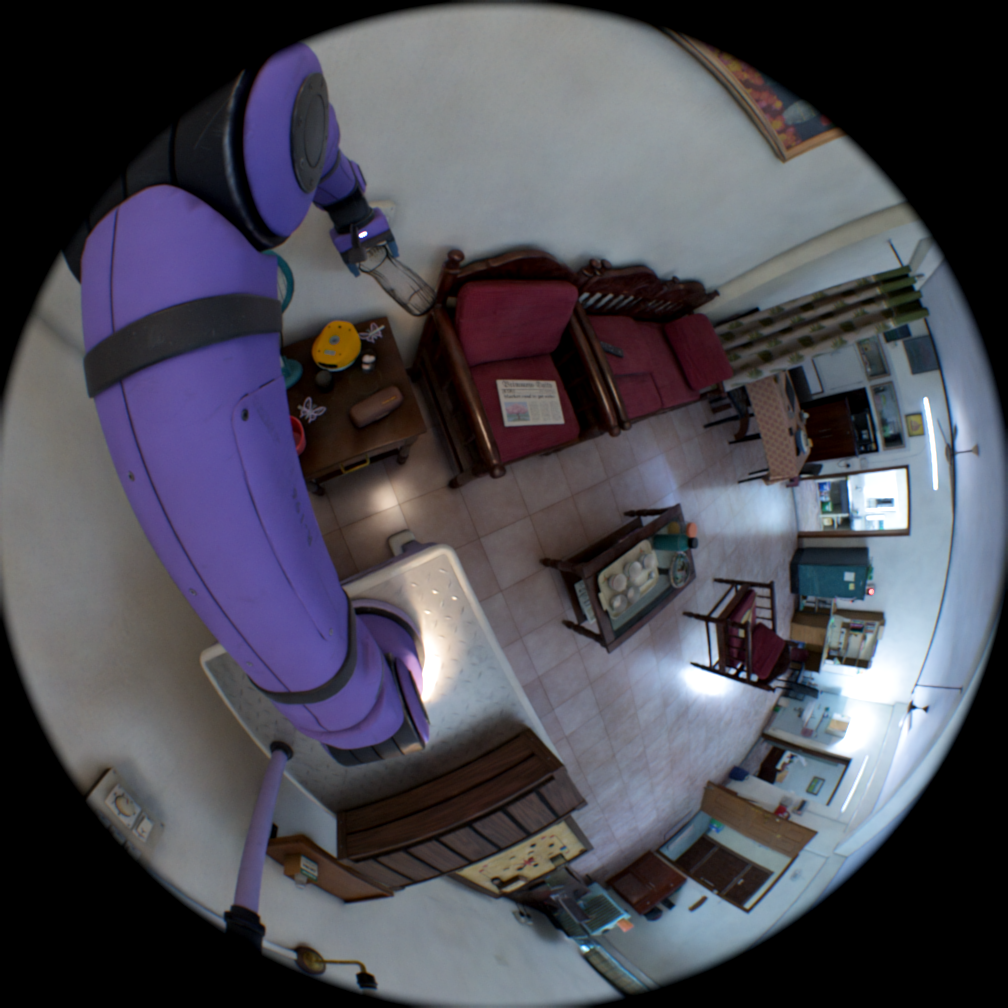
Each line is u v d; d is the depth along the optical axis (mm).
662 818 2219
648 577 1399
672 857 2554
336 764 419
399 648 380
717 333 1565
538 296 883
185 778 201
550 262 787
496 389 1130
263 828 175
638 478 1995
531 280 867
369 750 231
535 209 577
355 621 196
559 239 741
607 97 186
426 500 1468
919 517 1381
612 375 1136
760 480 2880
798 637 3308
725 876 1576
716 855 2212
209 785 247
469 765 512
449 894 596
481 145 324
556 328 1065
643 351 1371
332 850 407
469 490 1550
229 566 86
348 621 182
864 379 1795
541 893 971
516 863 845
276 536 104
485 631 557
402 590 506
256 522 93
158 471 57
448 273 704
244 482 85
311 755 402
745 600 1853
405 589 508
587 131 298
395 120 207
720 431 2520
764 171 288
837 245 465
